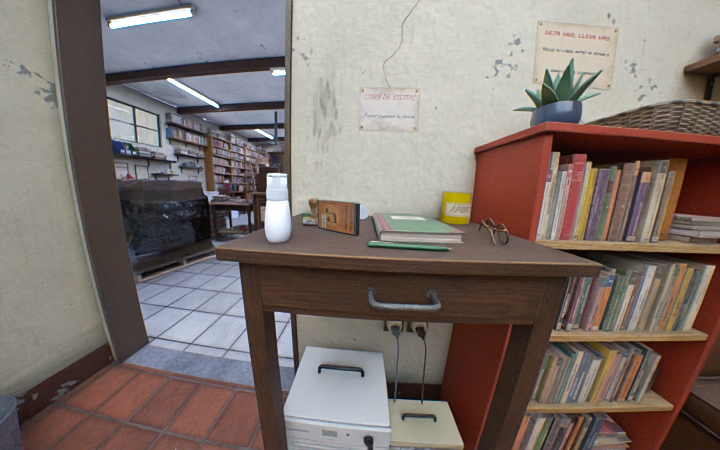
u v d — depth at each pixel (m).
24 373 0.592
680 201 0.463
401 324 0.681
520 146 0.418
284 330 1.202
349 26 0.559
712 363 0.497
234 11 1.827
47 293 0.660
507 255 0.265
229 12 1.836
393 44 0.560
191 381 0.819
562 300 0.434
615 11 0.492
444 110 0.583
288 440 0.419
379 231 0.332
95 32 0.712
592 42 0.512
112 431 0.600
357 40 0.565
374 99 0.591
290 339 1.129
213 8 1.778
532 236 0.388
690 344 0.428
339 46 0.571
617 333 0.424
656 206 0.372
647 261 0.417
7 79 0.539
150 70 2.715
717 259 0.396
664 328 0.422
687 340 0.406
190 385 0.801
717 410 0.409
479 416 0.497
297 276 0.288
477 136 0.589
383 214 0.533
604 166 0.383
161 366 0.876
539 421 0.493
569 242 0.388
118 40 2.107
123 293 0.886
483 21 0.530
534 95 0.448
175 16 1.757
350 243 0.313
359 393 0.474
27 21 0.561
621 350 0.448
